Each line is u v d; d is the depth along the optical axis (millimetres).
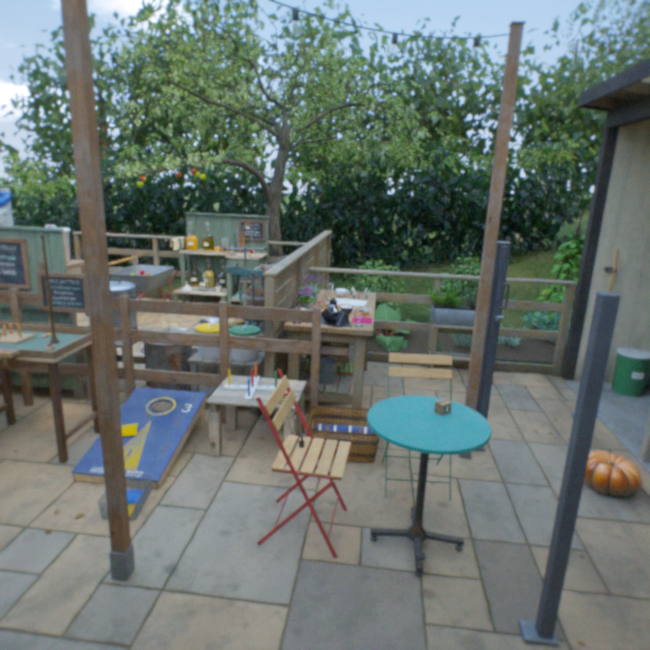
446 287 6949
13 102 20289
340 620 2175
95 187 1886
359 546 2630
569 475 1894
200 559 2499
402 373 3164
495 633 2144
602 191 4609
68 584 2314
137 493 2928
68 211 9174
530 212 9668
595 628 2182
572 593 2370
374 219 9320
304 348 3691
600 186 4600
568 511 1931
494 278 3324
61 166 21785
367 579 2408
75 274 3718
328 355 4642
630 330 4913
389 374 3165
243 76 6907
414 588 2364
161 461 3159
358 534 2720
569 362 5059
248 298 4806
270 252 7929
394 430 2346
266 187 7512
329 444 2726
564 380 5102
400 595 2320
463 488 3180
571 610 2272
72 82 1781
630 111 4075
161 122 19783
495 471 3388
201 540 2632
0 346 3255
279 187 7660
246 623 2143
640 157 4506
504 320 7685
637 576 2492
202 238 7552
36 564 2429
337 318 3843
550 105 18168
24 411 4002
